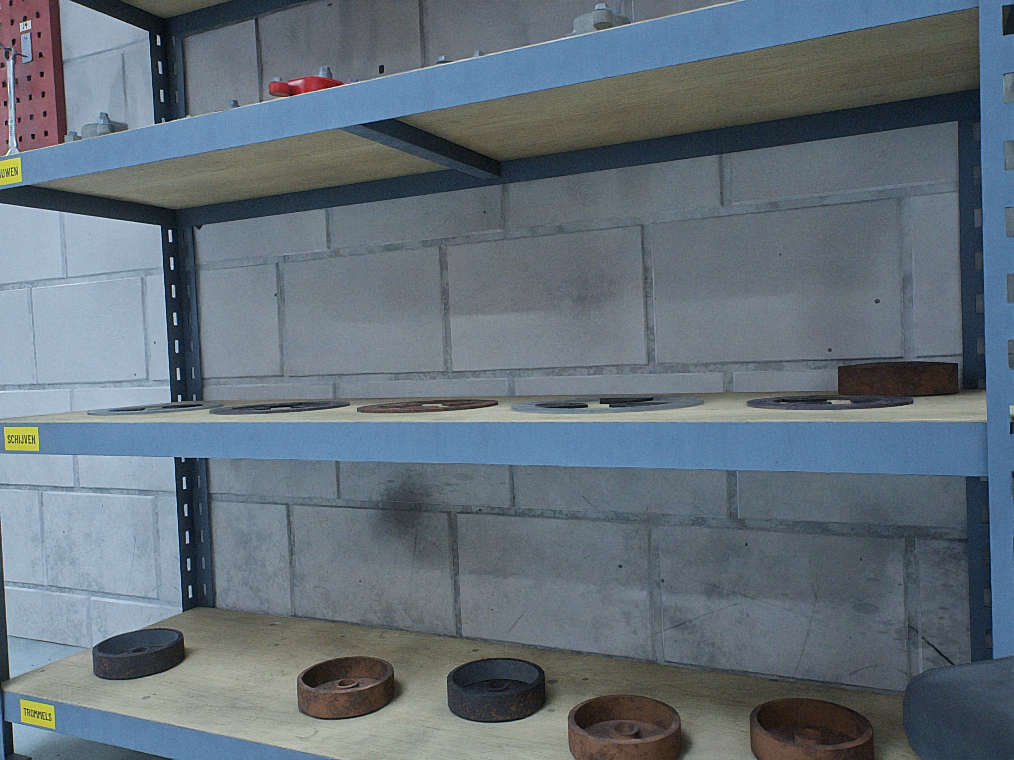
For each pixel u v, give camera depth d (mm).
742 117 1069
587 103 977
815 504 1102
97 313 1667
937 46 837
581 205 1221
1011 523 655
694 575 1176
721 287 1140
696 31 744
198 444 1024
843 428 707
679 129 1115
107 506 1681
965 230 1007
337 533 1440
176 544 1604
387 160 1222
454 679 1098
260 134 959
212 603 1563
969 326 1010
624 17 897
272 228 1468
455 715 1053
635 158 1172
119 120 1613
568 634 1263
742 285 1128
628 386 1203
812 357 1094
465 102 845
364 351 1397
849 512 1084
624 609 1223
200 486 1578
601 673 1167
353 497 1421
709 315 1149
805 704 974
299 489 1471
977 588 1021
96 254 1659
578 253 1227
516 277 1271
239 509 1532
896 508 1060
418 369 1353
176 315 1549
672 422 770
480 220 1292
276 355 1477
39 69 1668
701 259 1150
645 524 1204
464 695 1037
